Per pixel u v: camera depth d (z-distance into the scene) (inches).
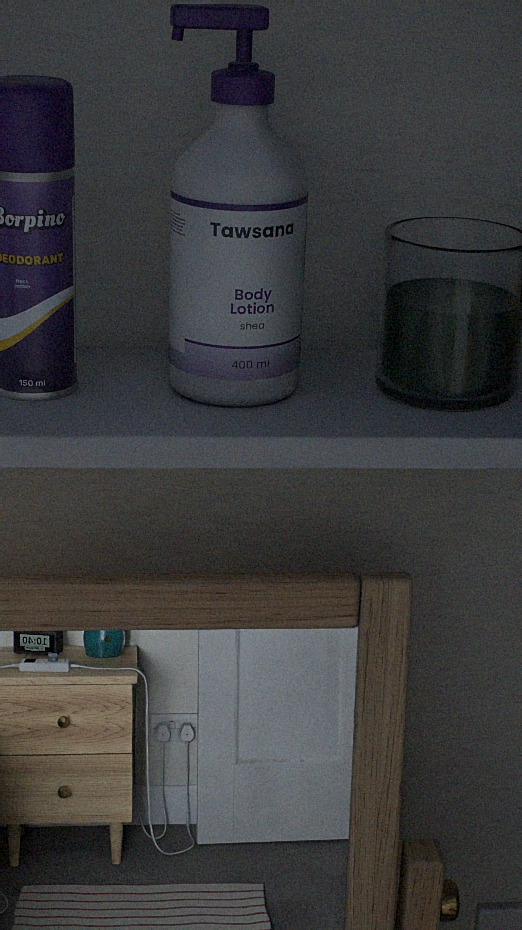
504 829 40.81
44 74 31.85
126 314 34.10
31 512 35.86
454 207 33.77
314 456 29.44
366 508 36.58
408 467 29.72
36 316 29.94
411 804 40.21
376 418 30.45
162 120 32.44
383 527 36.83
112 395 31.15
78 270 33.60
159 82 32.12
